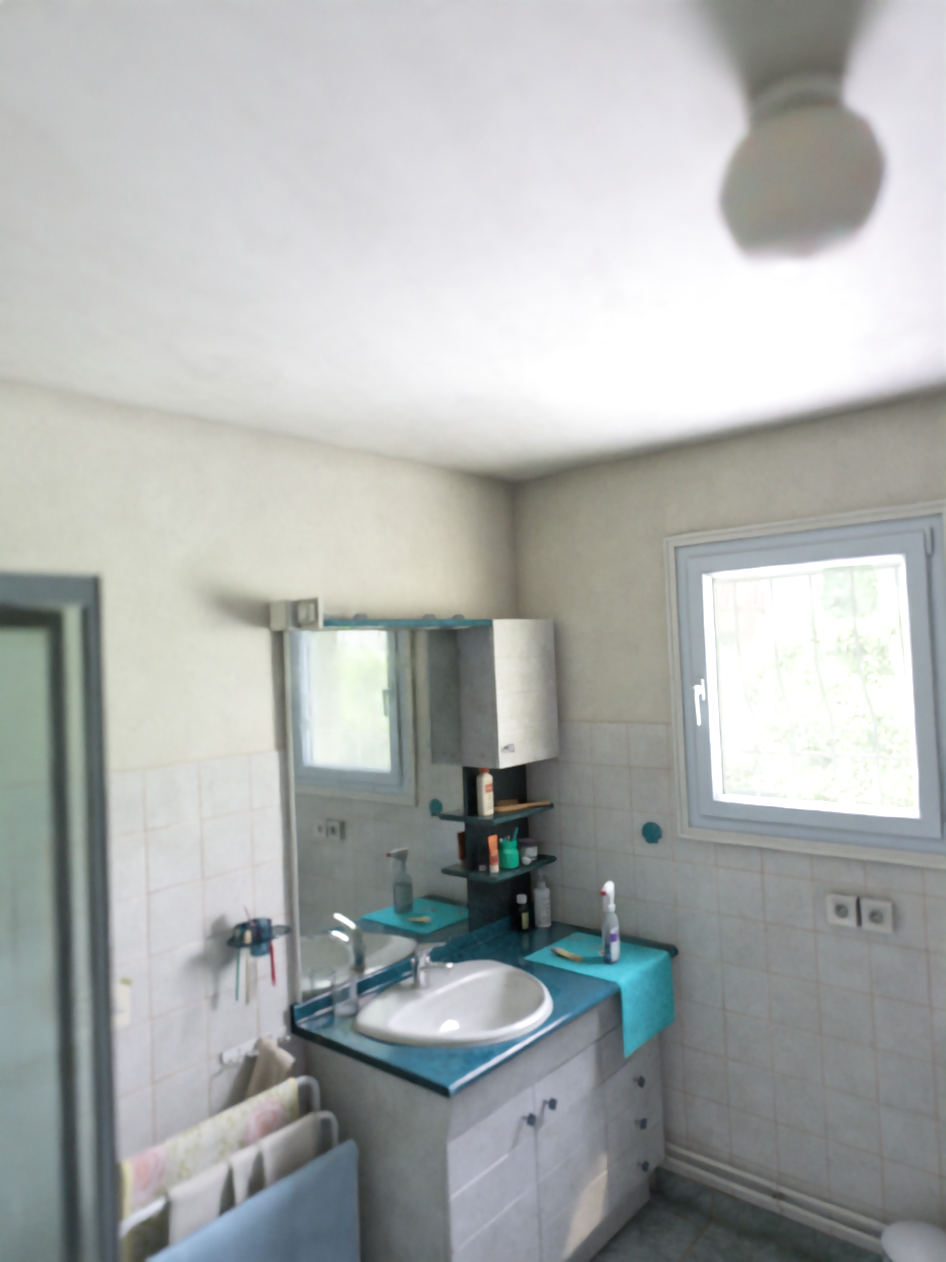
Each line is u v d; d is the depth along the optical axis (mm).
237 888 2272
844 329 1806
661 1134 2820
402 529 2825
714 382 2135
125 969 2031
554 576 3170
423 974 2516
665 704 2874
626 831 2965
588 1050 2529
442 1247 2070
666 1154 2868
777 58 955
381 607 2734
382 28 884
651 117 1053
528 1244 2271
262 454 2418
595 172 1169
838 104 970
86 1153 1940
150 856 2093
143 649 2117
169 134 1046
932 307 1705
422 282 1491
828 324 1773
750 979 2676
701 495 2787
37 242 1295
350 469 2666
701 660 2753
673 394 2223
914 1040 2370
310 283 1476
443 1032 2499
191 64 925
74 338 1676
